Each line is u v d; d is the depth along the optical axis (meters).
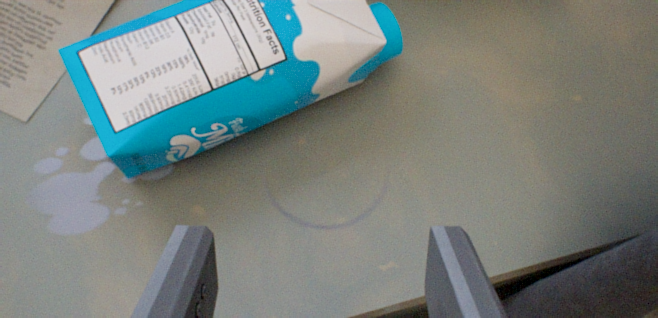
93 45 0.278
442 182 0.333
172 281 0.129
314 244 0.318
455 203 0.329
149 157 0.292
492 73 0.358
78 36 0.353
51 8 0.356
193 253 0.140
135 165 0.299
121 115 0.273
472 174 0.336
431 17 0.370
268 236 0.319
